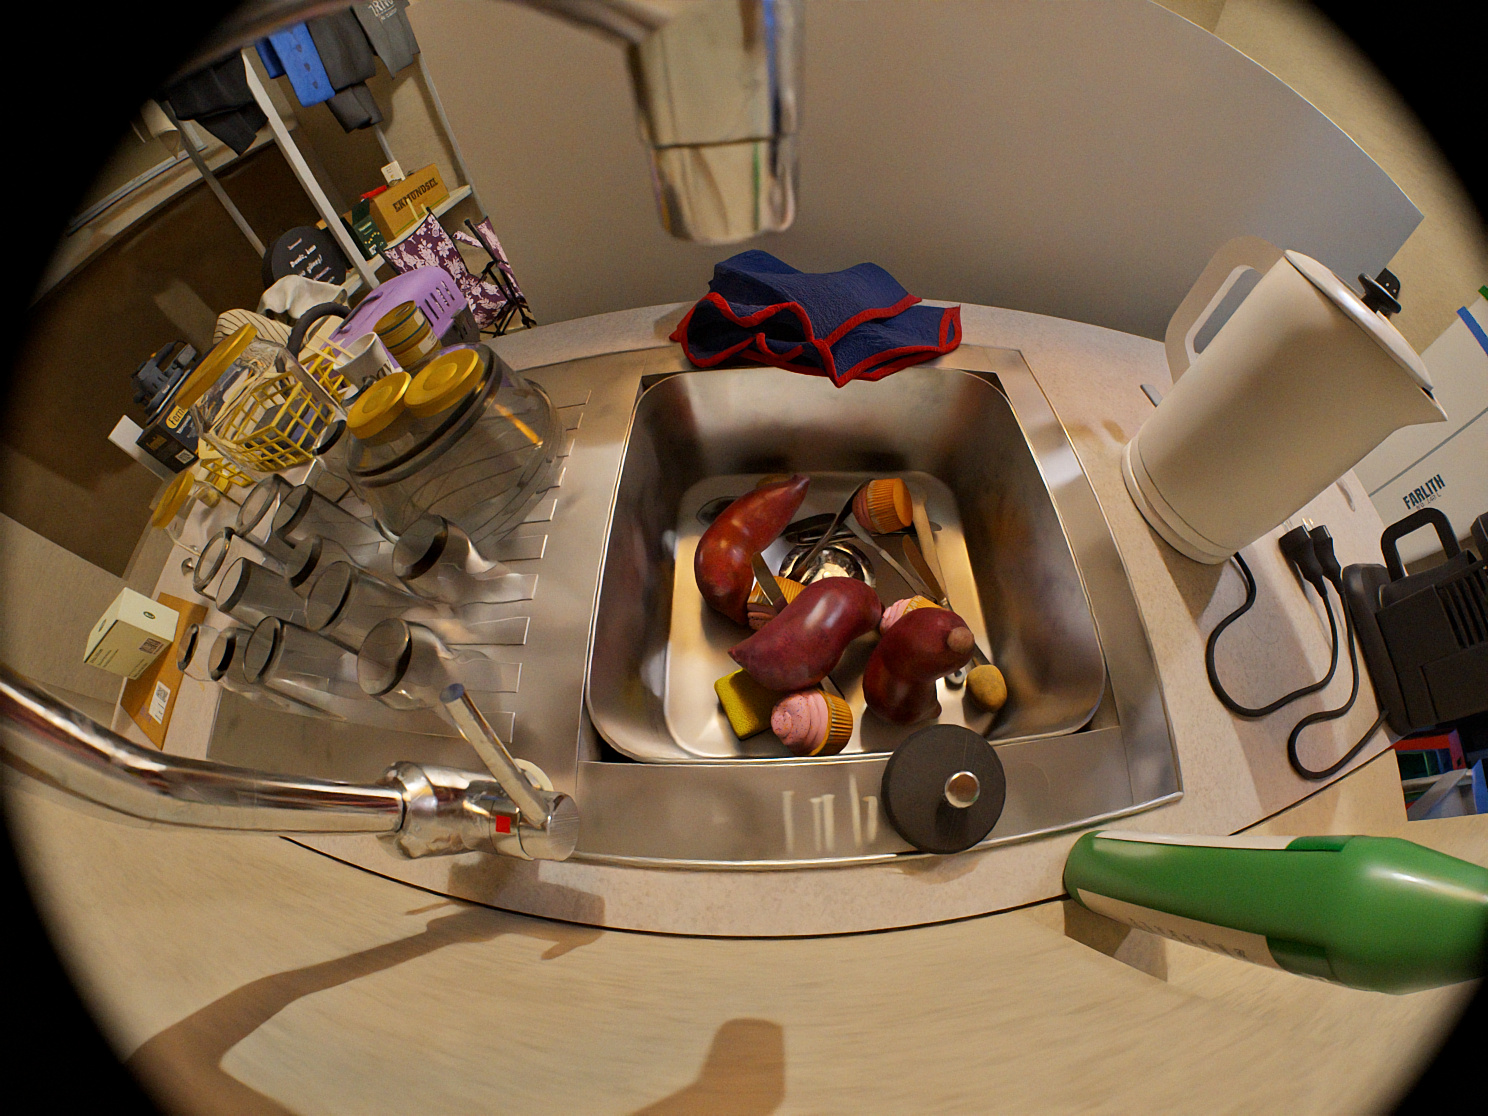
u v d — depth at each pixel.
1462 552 0.140
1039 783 0.236
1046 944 0.155
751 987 0.153
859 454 0.512
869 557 0.492
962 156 0.380
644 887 0.222
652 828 0.234
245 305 1.284
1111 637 0.273
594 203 0.426
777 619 0.365
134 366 0.708
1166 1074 0.051
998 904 0.210
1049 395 0.386
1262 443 0.191
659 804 0.240
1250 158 0.248
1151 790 0.226
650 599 0.411
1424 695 0.168
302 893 0.143
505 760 0.142
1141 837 0.170
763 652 0.351
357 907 0.155
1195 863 0.123
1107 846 0.187
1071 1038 0.082
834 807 0.238
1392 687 0.205
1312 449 0.162
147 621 0.250
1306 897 0.066
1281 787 0.212
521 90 0.267
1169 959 0.176
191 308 0.935
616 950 0.186
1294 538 0.283
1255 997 0.112
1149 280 0.495
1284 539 0.296
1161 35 0.162
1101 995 0.099
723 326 0.407
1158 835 0.162
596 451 0.356
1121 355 0.430
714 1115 0.071
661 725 0.407
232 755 0.237
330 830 0.101
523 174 0.365
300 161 0.621
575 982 0.142
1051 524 0.327
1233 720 0.241
